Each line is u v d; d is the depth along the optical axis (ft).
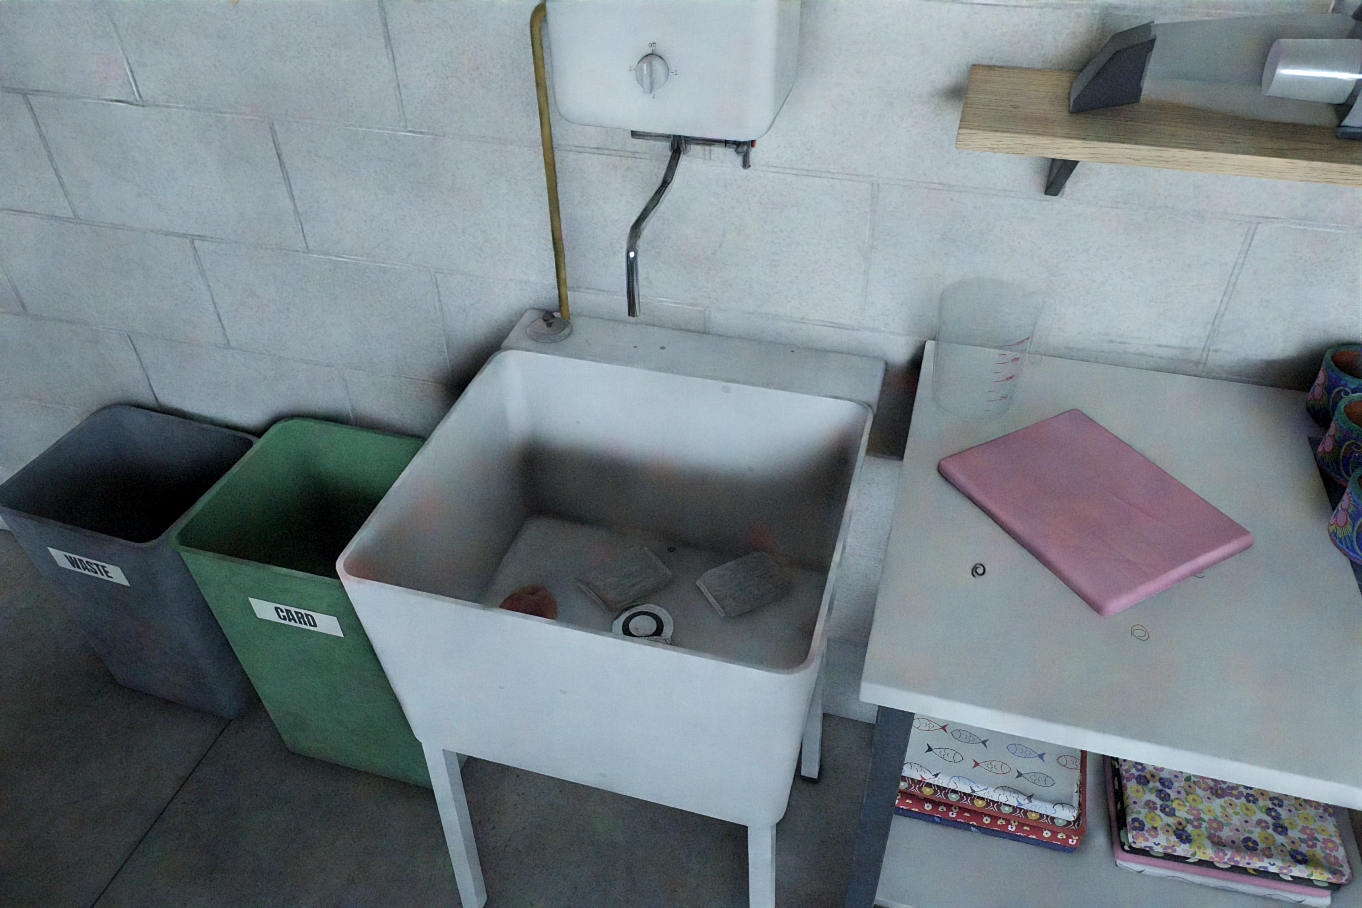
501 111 4.622
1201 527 3.629
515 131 4.665
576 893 5.789
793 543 5.172
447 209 5.040
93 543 5.731
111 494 6.698
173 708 6.819
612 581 5.074
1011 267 4.402
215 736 6.643
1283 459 4.025
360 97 4.782
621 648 3.592
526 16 4.311
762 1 3.420
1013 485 3.822
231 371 6.237
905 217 4.396
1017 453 3.966
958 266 4.468
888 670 3.271
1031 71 3.835
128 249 5.833
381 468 6.122
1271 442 4.106
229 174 5.287
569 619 4.974
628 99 3.750
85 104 5.266
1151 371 4.494
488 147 4.757
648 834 6.058
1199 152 3.270
